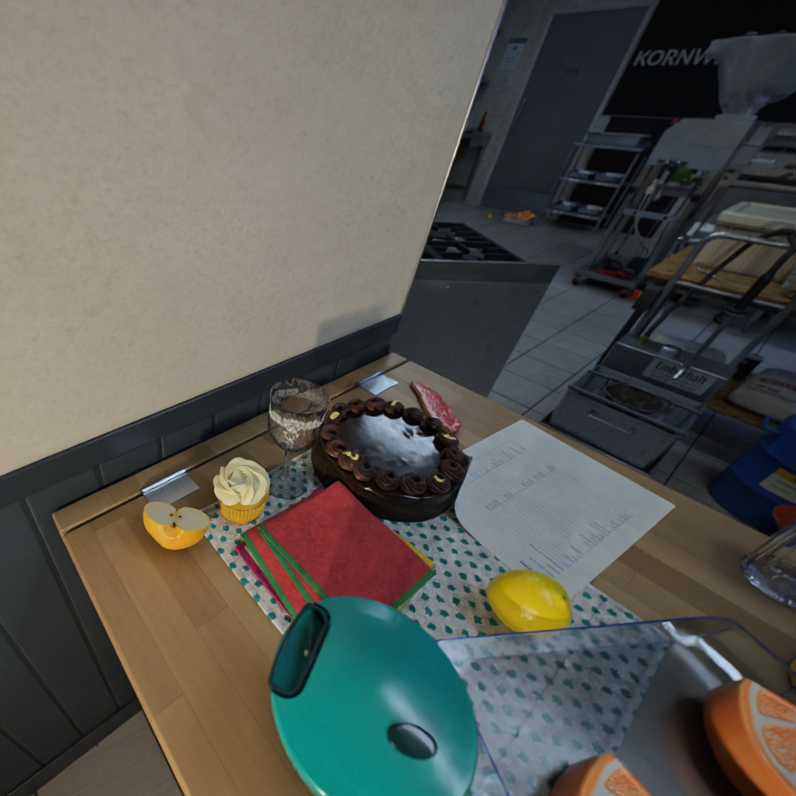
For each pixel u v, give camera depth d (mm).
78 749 1010
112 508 541
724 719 332
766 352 2728
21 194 331
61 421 471
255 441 641
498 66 5351
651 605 444
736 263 1825
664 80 4302
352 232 594
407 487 495
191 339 521
